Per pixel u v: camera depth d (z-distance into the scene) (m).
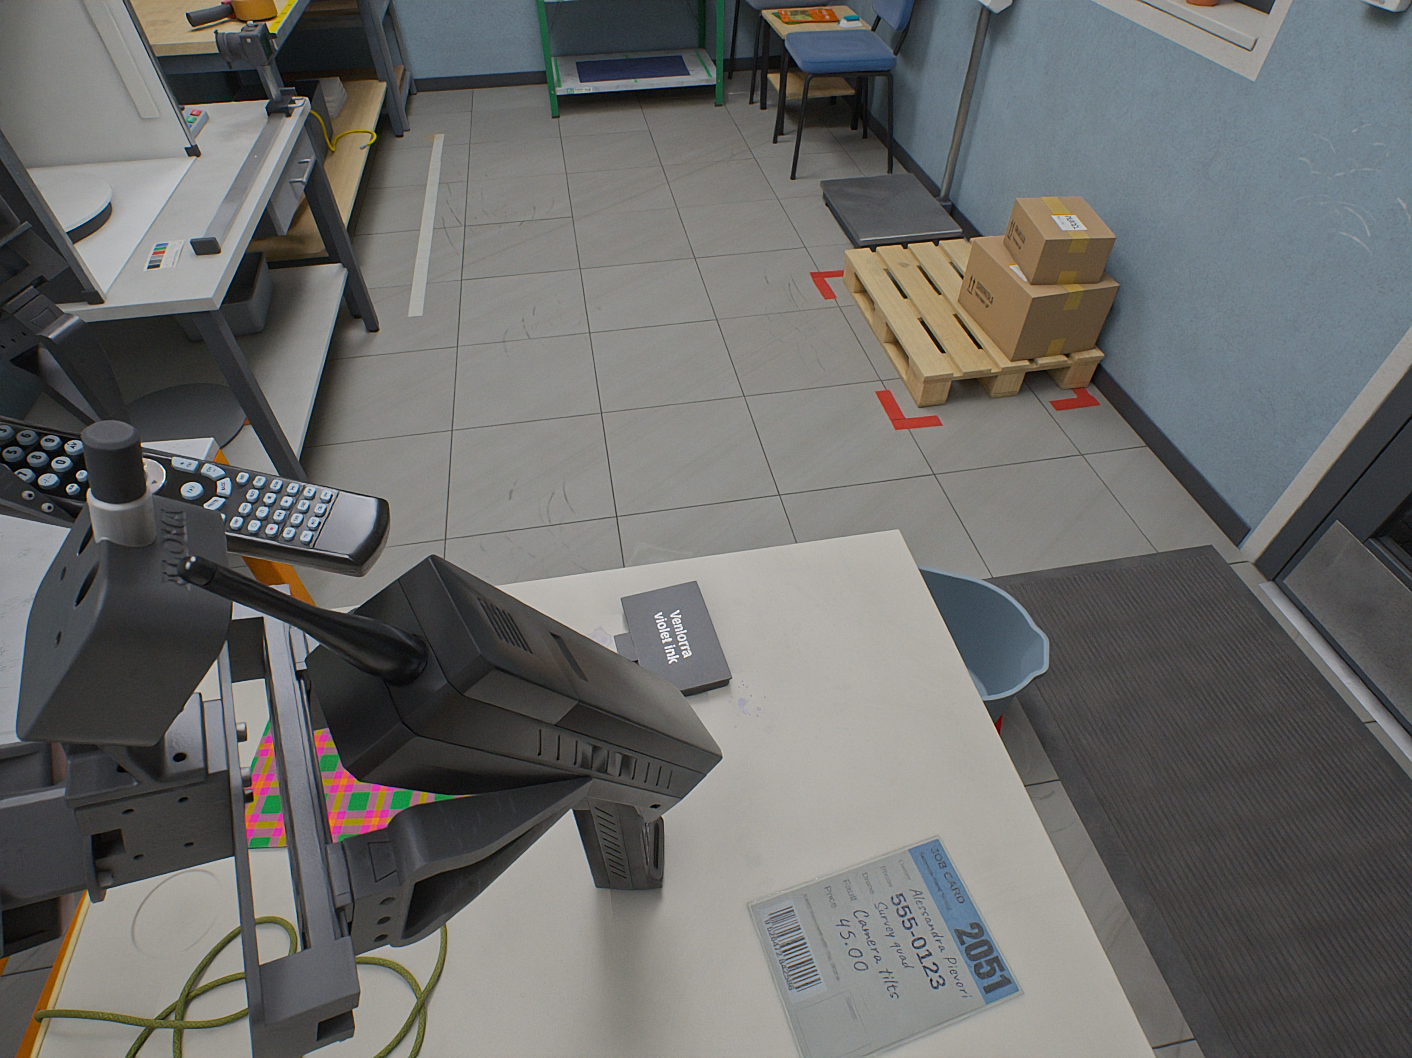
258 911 0.545
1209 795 1.539
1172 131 2.021
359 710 0.214
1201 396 2.045
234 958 0.524
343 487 2.167
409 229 3.230
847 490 2.147
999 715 1.519
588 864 0.516
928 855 0.567
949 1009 0.500
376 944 0.238
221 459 0.880
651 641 0.682
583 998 0.507
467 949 0.527
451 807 0.239
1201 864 1.448
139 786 0.199
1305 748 1.605
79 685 0.159
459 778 0.237
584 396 2.444
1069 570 1.940
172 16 2.267
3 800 0.207
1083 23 2.298
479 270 2.993
